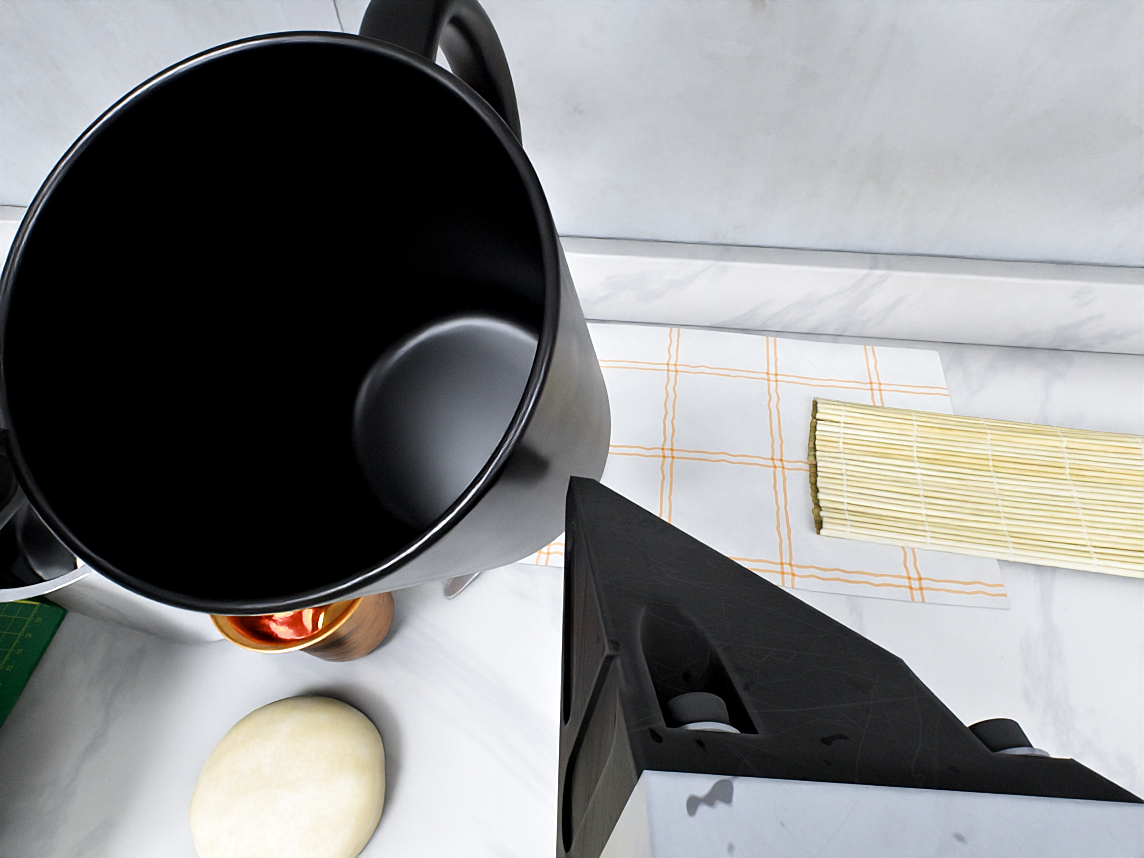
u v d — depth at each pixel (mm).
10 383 84
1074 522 399
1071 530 396
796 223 450
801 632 64
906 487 416
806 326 498
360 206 125
